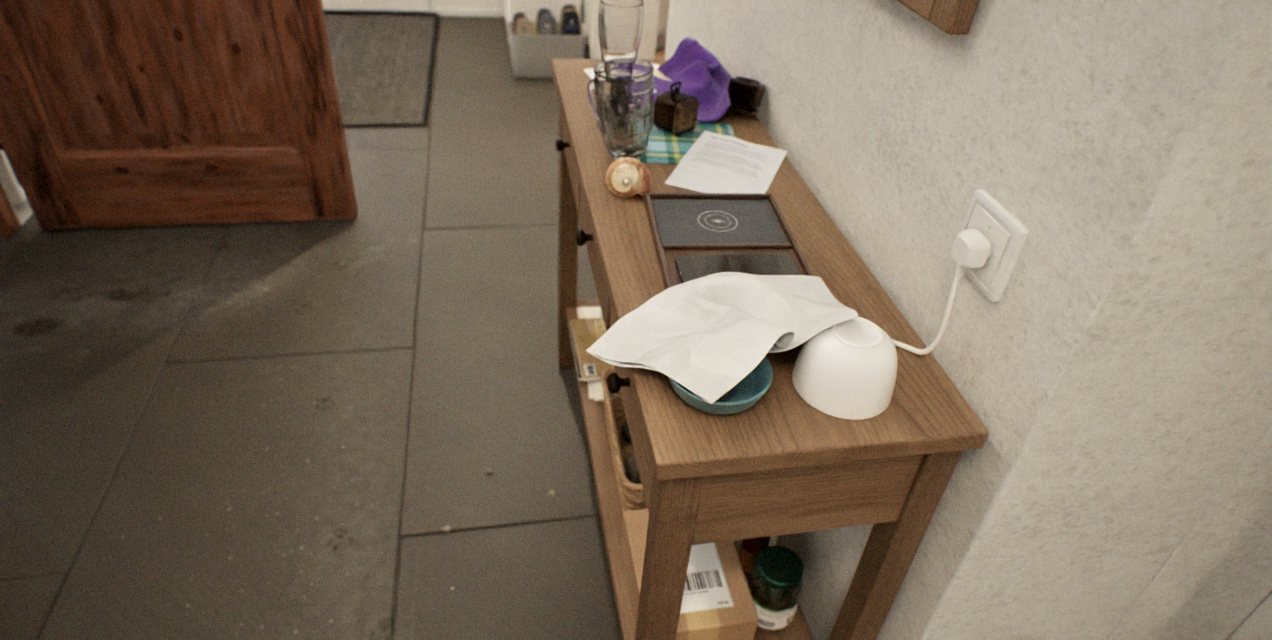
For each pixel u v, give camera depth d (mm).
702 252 1006
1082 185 669
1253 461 860
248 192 2383
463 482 1689
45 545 1494
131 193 2316
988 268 788
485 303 2215
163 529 1541
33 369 1874
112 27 2047
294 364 1953
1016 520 841
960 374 860
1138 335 692
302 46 2159
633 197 1133
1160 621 1069
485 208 2645
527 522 1618
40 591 1417
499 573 1516
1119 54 622
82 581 1438
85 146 2223
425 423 1822
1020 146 743
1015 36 742
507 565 1531
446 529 1577
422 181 2768
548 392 1937
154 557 1489
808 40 1209
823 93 1166
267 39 2145
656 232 1023
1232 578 1030
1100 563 936
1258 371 759
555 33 3587
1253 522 946
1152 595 1015
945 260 876
